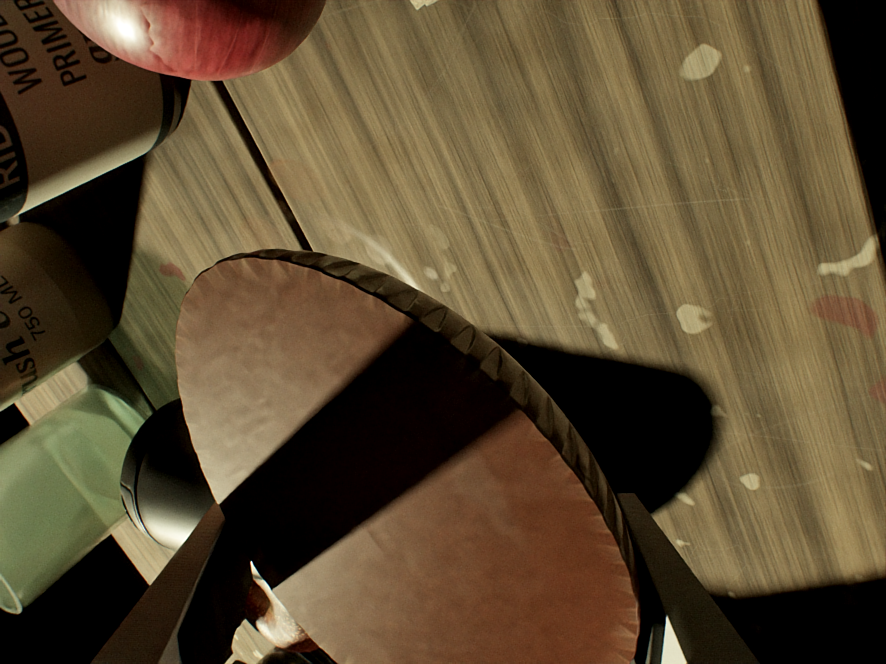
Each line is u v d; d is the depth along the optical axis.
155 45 0.191
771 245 0.210
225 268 0.108
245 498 0.125
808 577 0.267
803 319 0.217
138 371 0.458
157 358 0.436
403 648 0.127
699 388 0.249
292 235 0.316
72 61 0.258
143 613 0.111
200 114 0.306
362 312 0.103
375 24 0.240
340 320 0.105
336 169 0.282
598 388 0.272
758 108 0.193
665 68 0.200
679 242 0.225
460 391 0.104
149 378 0.455
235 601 0.132
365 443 0.112
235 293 0.109
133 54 0.196
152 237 0.372
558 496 0.105
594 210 0.234
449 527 0.114
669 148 0.211
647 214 0.225
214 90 0.294
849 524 0.246
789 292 0.215
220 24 0.188
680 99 0.202
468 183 0.254
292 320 0.108
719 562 0.286
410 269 0.290
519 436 0.103
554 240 0.248
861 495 0.238
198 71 0.202
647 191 0.221
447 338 0.102
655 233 0.227
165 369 0.438
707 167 0.208
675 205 0.219
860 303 0.206
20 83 0.245
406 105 0.250
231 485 0.125
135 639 0.106
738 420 0.247
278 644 0.491
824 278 0.207
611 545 0.106
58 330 0.398
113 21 0.187
